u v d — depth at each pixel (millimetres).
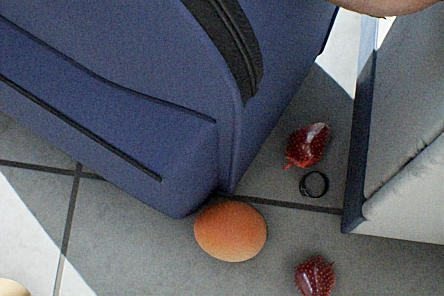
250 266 557
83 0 297
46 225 562
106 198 568
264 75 352
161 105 385
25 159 575
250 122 403
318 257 557
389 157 402
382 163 420
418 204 400
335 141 582
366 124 483
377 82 474
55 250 558
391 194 391
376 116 461
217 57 292
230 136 394
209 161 439
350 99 589
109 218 564
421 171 333
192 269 556
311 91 591
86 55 359
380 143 435
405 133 370
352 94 590
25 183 570
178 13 269
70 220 564
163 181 419
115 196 569
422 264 558
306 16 362
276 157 577
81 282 552
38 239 560
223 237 515
